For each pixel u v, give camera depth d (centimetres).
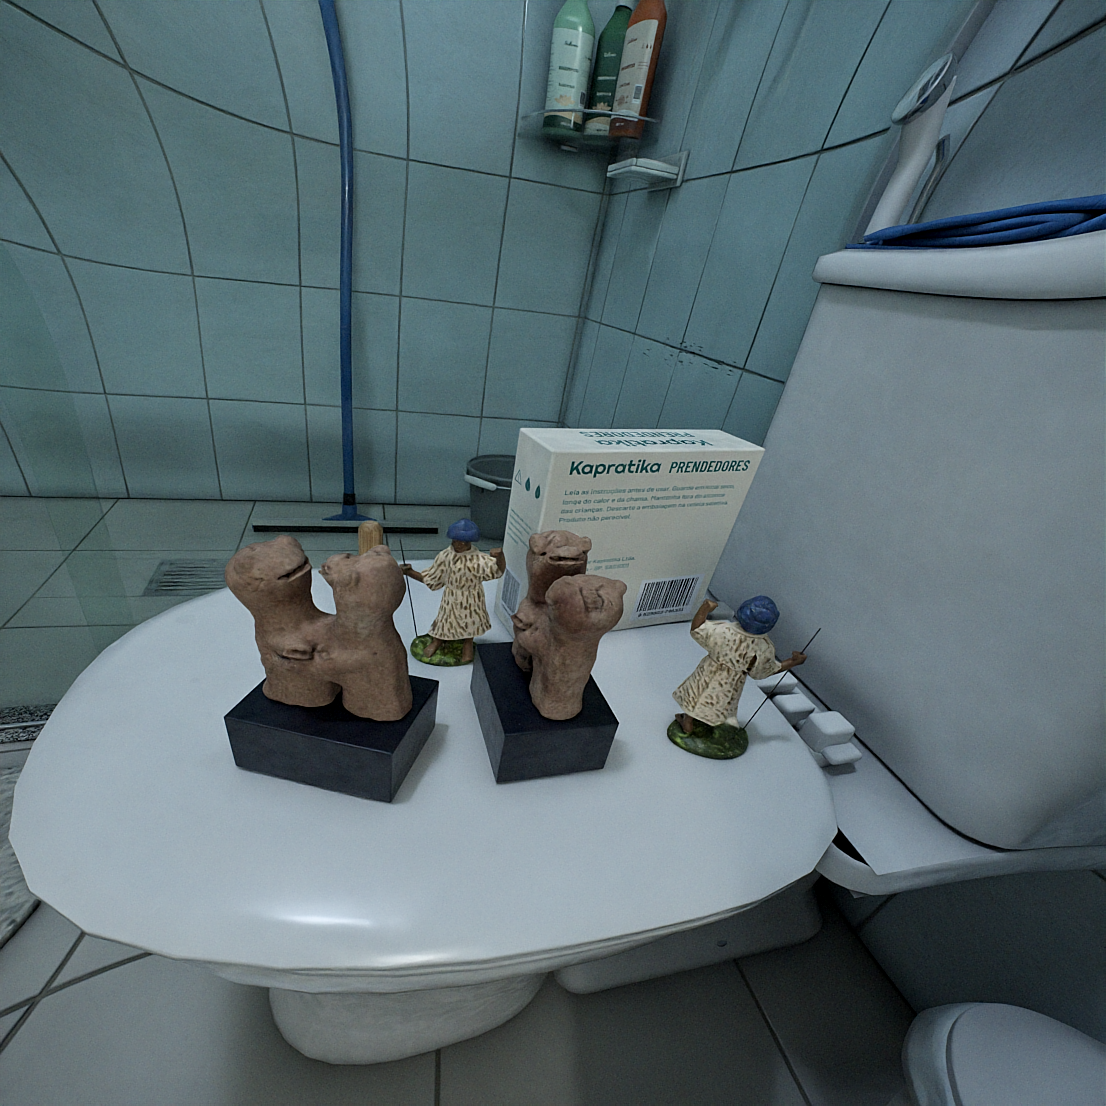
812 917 63.8
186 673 34.8
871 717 41.0
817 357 44.9
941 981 57.4
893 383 38.5
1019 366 30.8
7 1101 50.8
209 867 24.4
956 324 34.0
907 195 54.0
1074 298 28.7
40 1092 50.9
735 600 55.6
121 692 32.8
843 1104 54.6
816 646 45.9
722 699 31.8
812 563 46.1
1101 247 27.7
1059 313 29.2
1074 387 28.5
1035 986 51.0
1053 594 29.5
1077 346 28.5
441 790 29.4
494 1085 50.8
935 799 36.1
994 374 32.0
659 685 39.0
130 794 27.0
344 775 27.5
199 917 22.9
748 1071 54.3
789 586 48.6
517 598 40.0
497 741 29.4
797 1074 55.0
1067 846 36.1
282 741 26.9
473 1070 51.2
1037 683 30.3
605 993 57.0
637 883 26.3
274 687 27.5
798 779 33.2
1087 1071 38.0
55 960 56.0
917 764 37.4
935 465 35.8
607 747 30.6
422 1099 49.9
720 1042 55.3
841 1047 57.1
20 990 54.8
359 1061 49.9
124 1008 53.3
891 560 39.2
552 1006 55.4
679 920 25.6
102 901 23.4
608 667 40.1
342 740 26.4
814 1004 59.2
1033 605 30.5
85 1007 53.6
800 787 32.7
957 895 54.6
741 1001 58.2
